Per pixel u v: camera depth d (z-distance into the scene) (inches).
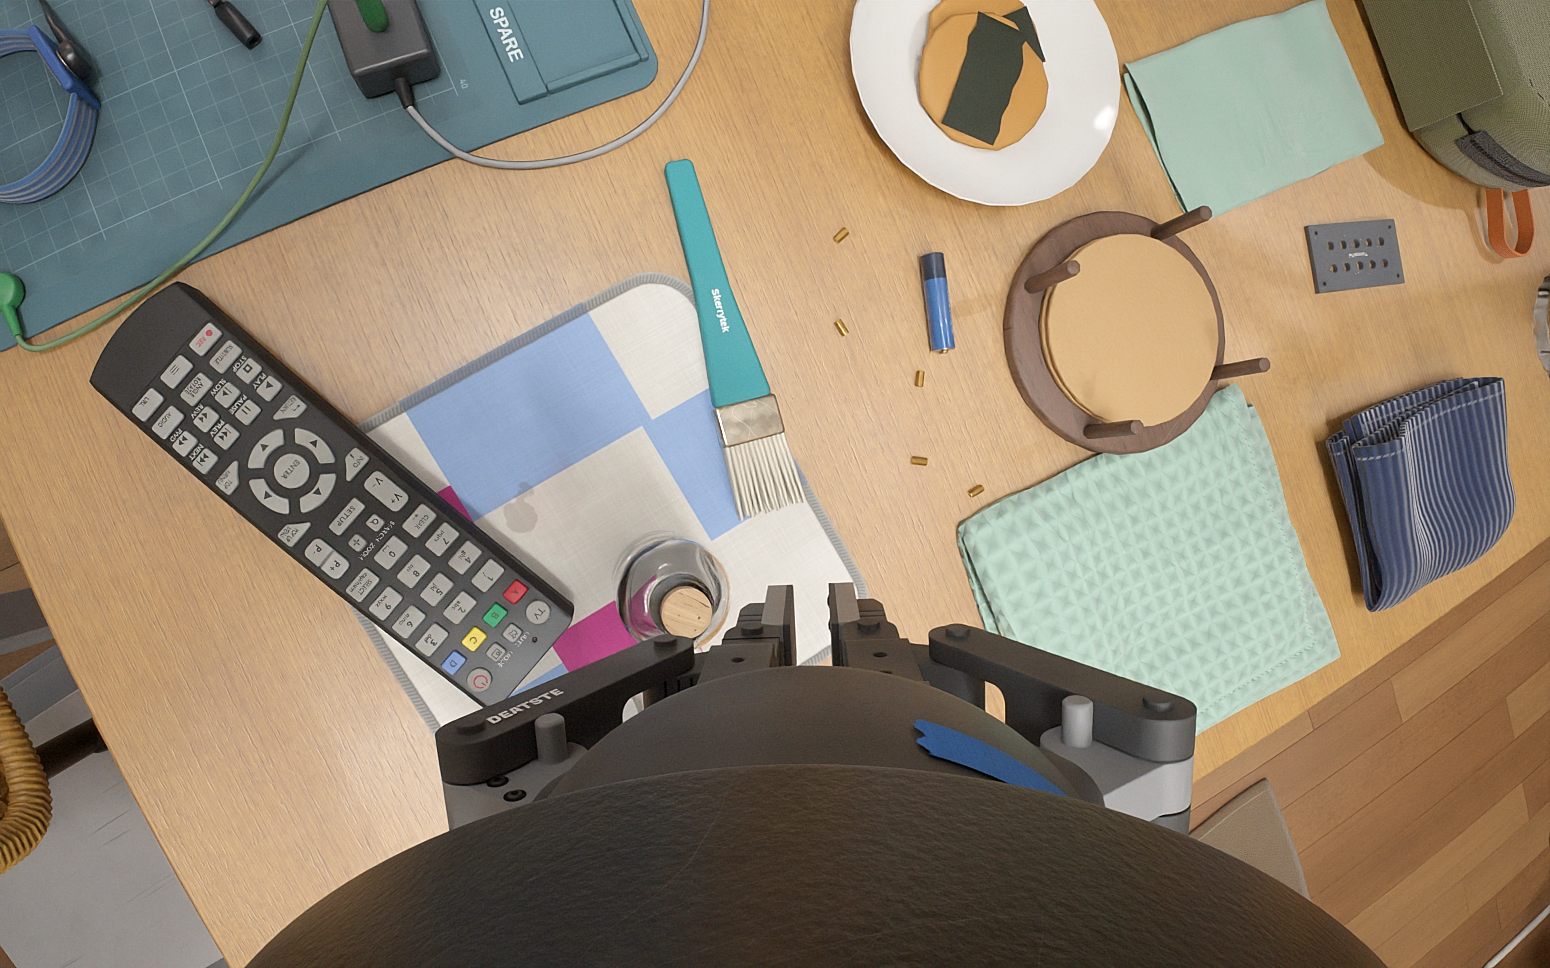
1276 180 16.57
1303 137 16.81
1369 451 15.62
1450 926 54.13
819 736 3.08
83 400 12.24
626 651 7.01
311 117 12.85
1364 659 17.32
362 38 12.13
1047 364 15.17
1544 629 55.65
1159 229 15.43
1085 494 15.52
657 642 7.03
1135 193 16.04
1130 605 15.62
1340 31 17.20
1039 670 6.16
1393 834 52.60
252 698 12.82
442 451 13.30
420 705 13.24
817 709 3.31
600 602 13.83
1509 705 54.91
